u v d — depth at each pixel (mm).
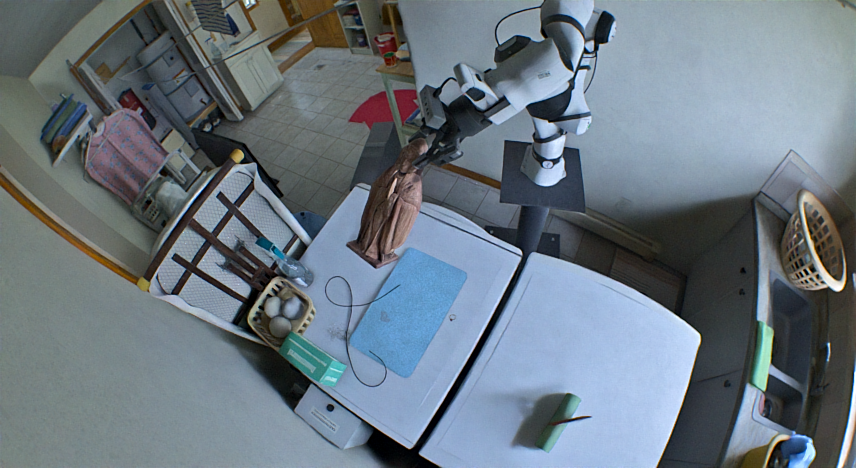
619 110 1210
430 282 1000
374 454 958
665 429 646
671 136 1114
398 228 668
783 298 770
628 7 778
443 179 2411
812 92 371
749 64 568
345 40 3690
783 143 644
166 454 294
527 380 814
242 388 780
